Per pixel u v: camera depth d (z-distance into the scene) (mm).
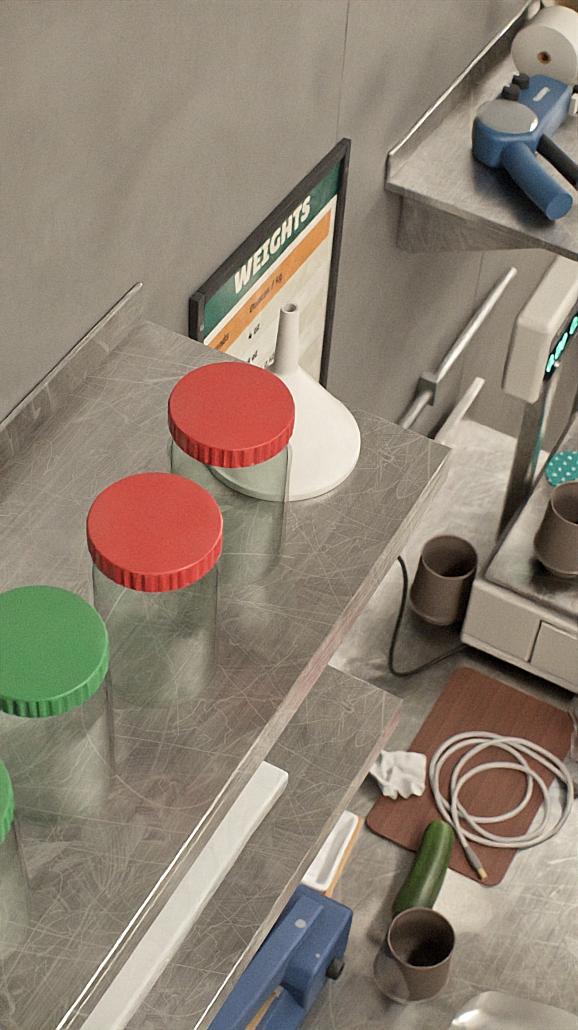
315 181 1380
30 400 1059
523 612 1934
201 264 1248
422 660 2030
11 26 855
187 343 1157
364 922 1763
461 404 2235
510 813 1862
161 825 877
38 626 808
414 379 2032
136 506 869
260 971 1517
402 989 1653
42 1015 791
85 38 936
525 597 1936
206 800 890
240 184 1253
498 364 2498
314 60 1286
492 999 1677
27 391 1062
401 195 1662
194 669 913
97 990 822
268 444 910
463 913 1776
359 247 1601
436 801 1867
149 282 1172
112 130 1019
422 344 1998
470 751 1922
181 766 905
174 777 900
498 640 1995
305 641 974
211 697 941
